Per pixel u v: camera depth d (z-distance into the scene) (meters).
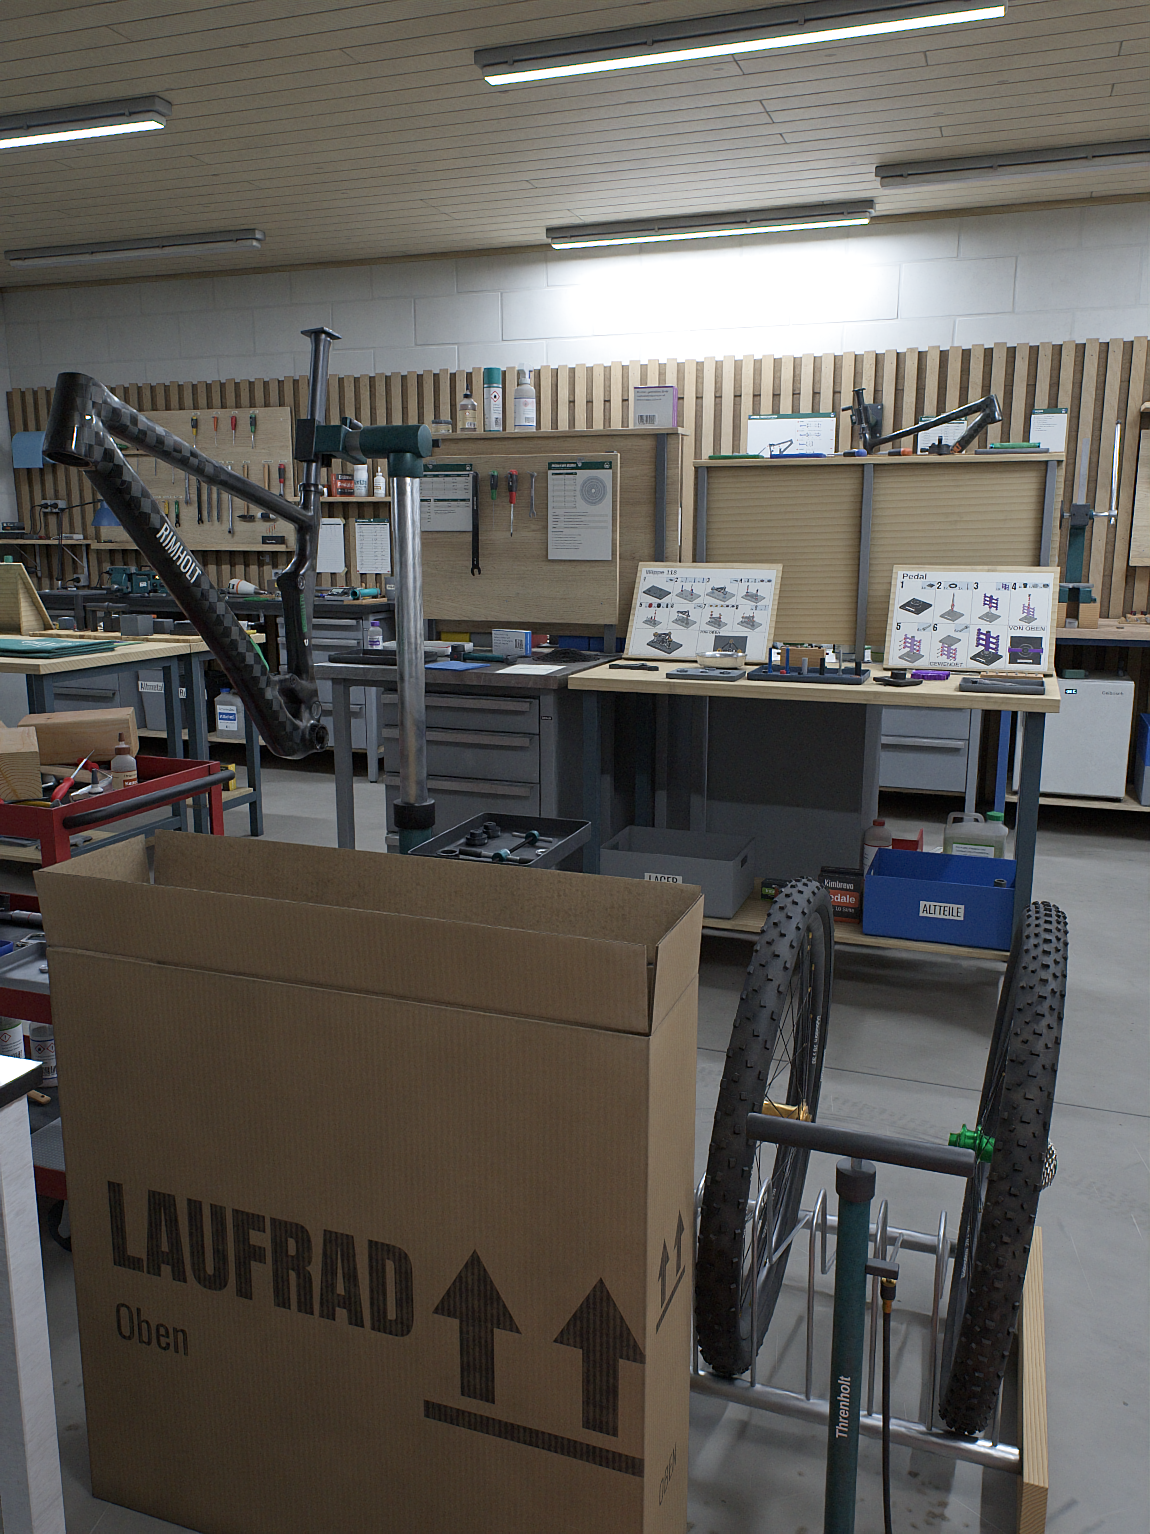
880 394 5.609
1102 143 4.478
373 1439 1.446
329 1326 1.436
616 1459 1.331
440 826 3.529
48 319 7.152
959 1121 2.670
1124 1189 2.399
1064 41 3.548
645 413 3.712
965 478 3.440
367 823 5.353
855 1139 1.273
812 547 3.621
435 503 3.872
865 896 3.211
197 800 4.739
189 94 3.993
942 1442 1.587
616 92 3.955
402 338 6.409
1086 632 4.833
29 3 3.315
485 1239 1.336
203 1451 1.547
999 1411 1.556
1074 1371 1.881
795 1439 1.738
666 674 3.203
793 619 3.680
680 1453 1.487
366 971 1.323
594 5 3.304
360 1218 1.391
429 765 3.504
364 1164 1.376
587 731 3.310
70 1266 2.140
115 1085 1.483
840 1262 1.301
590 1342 1.314
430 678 3.400
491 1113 1.305
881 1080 2.867
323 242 6.032
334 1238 1.410
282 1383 1.478
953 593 3.404
